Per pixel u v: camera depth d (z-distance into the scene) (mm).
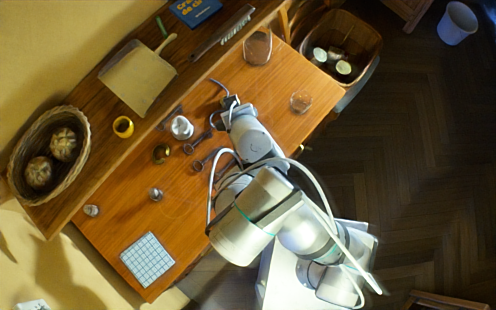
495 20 2554
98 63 922
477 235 2119
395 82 2380
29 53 679
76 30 758
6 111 731
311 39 1821
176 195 1327
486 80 2401
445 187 2203
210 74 1440
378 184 2212
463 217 2152
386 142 2277
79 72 880
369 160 2249
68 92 897
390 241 2126
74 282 1012
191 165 1353
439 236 2126
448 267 2074
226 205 749
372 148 2268
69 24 724
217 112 1402
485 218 2146
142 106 886
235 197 707
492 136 2290
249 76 1438
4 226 886
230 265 2101
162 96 893
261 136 961
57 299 830
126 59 919
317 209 665
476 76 2407
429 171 2230
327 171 2233
